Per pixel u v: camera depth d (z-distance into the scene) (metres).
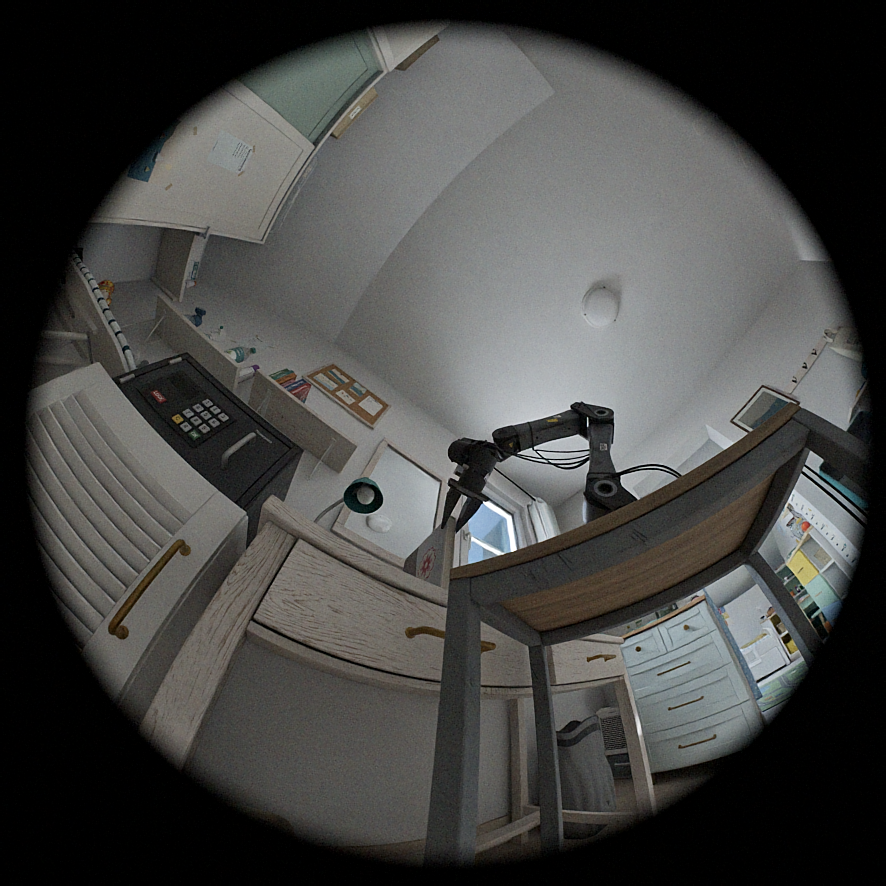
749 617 1.188
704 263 1.060
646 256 1.183
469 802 0.053
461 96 0.606
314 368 1.372
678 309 1.339
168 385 0.284
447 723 0.104
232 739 0.169
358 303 1.609
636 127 0.575
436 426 2.033
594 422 0.483
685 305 1.304
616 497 0.288
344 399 1.365
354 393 1.486
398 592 0.281
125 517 0.131
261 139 0.375
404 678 0.209
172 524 0.181
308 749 0.251
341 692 0.421
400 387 1.967
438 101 0.624
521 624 0.272
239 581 0.169
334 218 1.105
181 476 0.221
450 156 0.950
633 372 1.702
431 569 0.436
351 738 0.329
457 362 1.826
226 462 0.306
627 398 1.832
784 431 0.094
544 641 0.305
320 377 1.334
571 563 0.168
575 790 0.253
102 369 0.152
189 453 0.273
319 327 1.647
